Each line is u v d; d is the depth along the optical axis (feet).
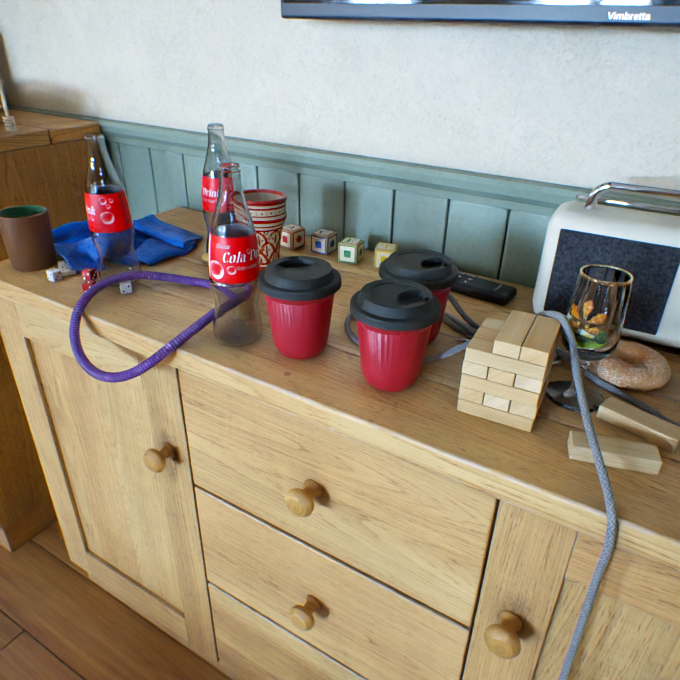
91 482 3.288
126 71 3.729
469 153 2.774
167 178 3.902
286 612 2.674
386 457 1.908
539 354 1.674
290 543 2.420
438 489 1.843
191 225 3.543
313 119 3.148
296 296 1.945
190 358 2.176
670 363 2.202
